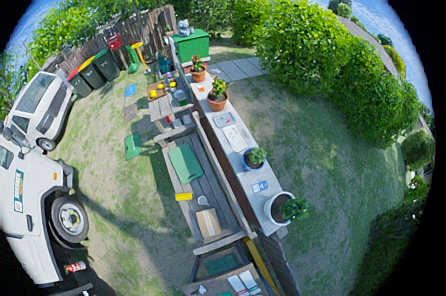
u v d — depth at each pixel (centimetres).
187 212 106.9
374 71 71.3
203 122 167.1
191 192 115.4
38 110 99.9
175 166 124.4
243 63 280.3
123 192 151.9
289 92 227.8
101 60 212.8
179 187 117.7
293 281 47.0
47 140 151.0
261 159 73.6
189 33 110.8
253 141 103.5
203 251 75.4
